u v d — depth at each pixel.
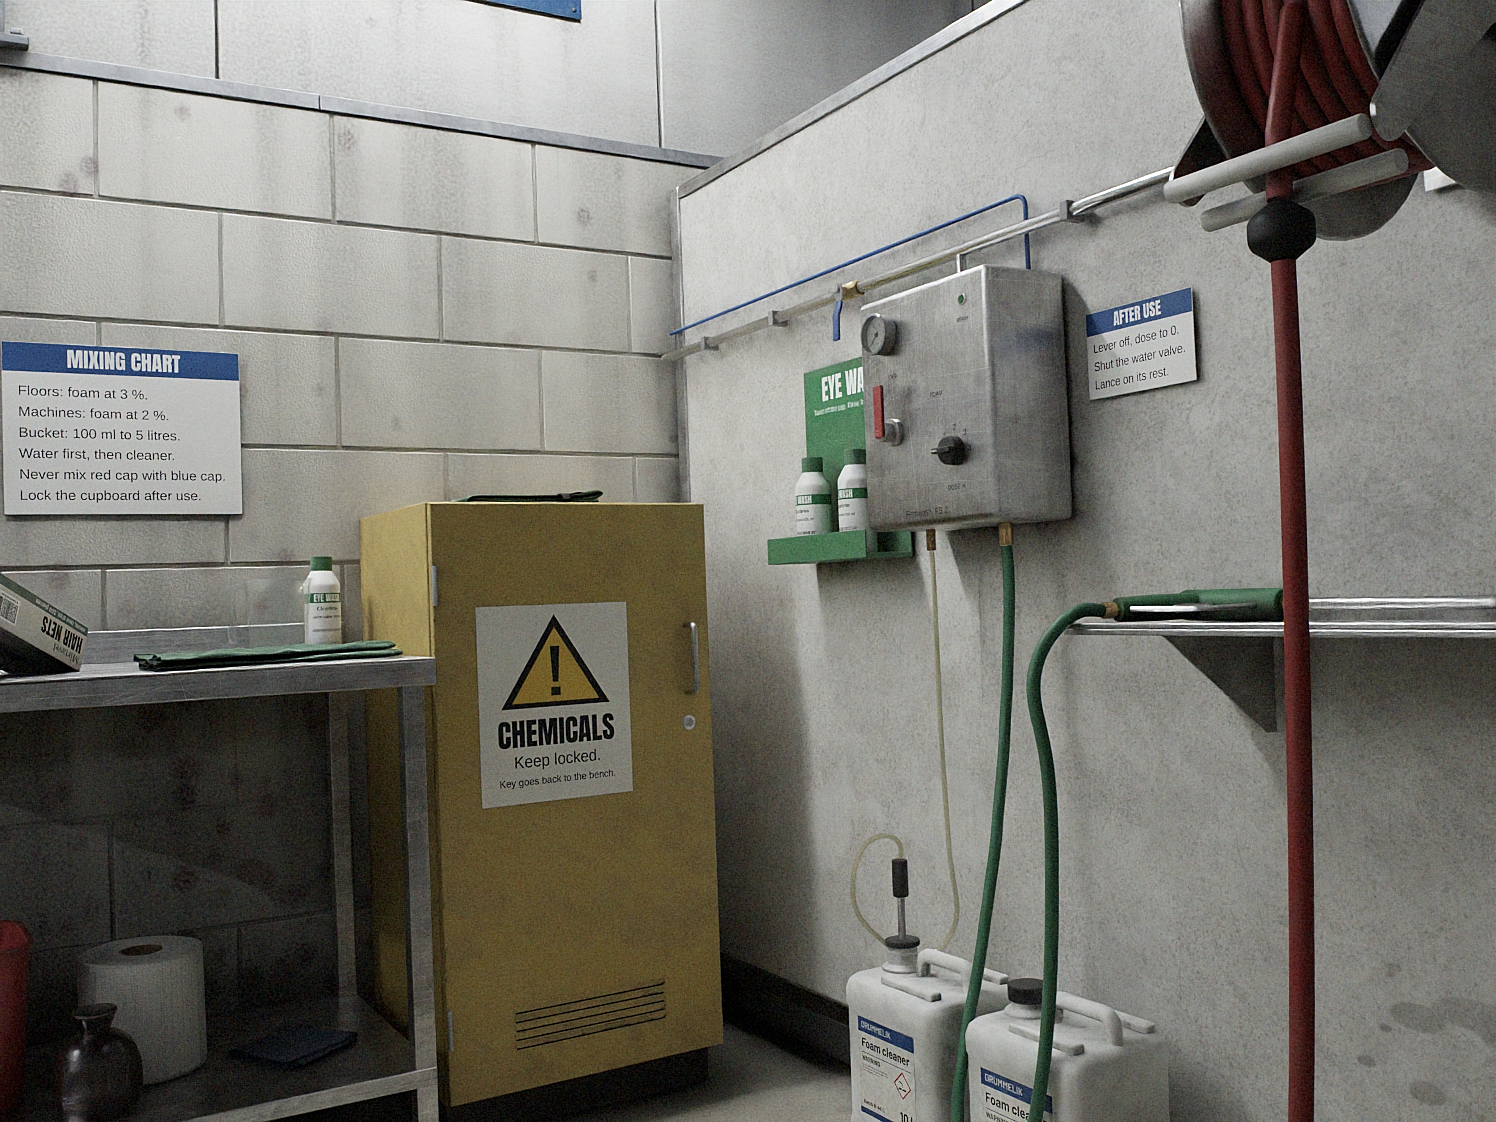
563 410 2.976
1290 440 1.183
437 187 2.845
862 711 2.506
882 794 2.457
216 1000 2.544
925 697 2.344
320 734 2.669
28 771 2.395
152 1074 2.133
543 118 2.980
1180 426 1.849
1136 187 1.855
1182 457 1.847
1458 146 1.196
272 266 2.659
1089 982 2.015
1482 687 1.486
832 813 2.597
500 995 2.361
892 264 2.402
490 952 2.355
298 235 2.689
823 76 3.388
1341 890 1.643
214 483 2.582
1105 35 1.952
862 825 2.512
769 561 2.570
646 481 3.076
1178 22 1.835
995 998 1.992
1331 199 1.373
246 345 2.627
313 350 2.695
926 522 2.073
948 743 2.292
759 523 2.810
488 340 2.891
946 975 2.082
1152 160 1.881
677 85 3.164
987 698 2.204
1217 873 1.807
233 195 2.625
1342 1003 1.644
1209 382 1.805
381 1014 2.658
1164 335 1.858
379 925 2.655
